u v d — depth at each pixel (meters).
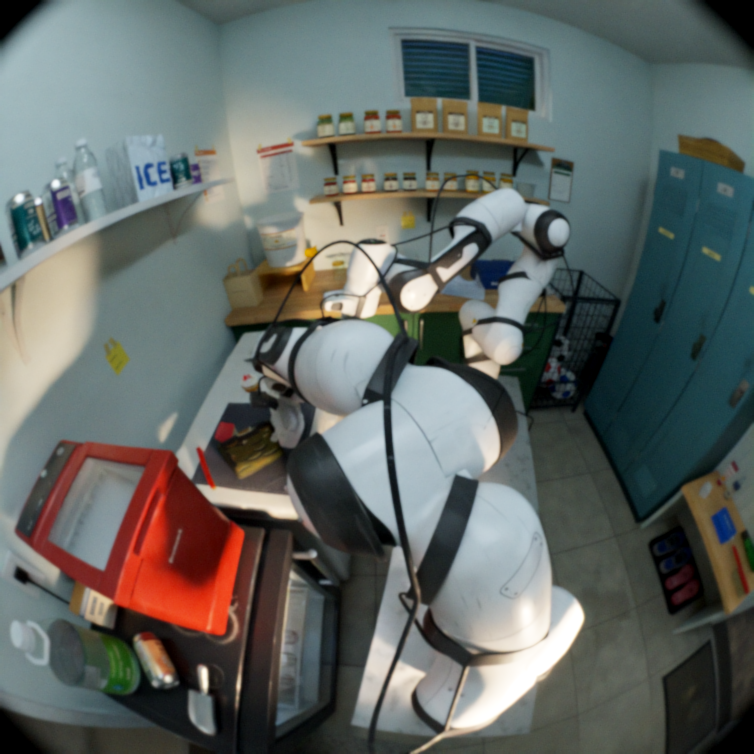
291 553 0.613
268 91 1.058
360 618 1.101
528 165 1.307
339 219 1.557
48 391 0.443
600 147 1.138
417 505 0.202
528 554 0.160
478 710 0.181
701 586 0.740
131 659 0.306
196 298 1.138
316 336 0.305
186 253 1.035
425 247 1.683
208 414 0.960
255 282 1.406
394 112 1.059
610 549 1.155
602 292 1.791
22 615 0.181
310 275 1.601
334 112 1.171
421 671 0.455
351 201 1.508
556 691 0.678
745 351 0.553
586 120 1.046
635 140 1.033
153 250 0.831
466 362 0.905
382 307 1.339
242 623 0.448
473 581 0.157
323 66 0.986
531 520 0.173
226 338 1.414
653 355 1.145
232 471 0.779
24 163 0.229
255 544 0.591
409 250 1.698
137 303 0.781
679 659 0.500
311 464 0.209
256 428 0.713
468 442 0.224
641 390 1.251
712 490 0.819
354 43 0.896
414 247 1.685
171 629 0.409
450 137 1.083
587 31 0.601
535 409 1.996
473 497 0.190
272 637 0.434
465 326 0.865
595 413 1.704
